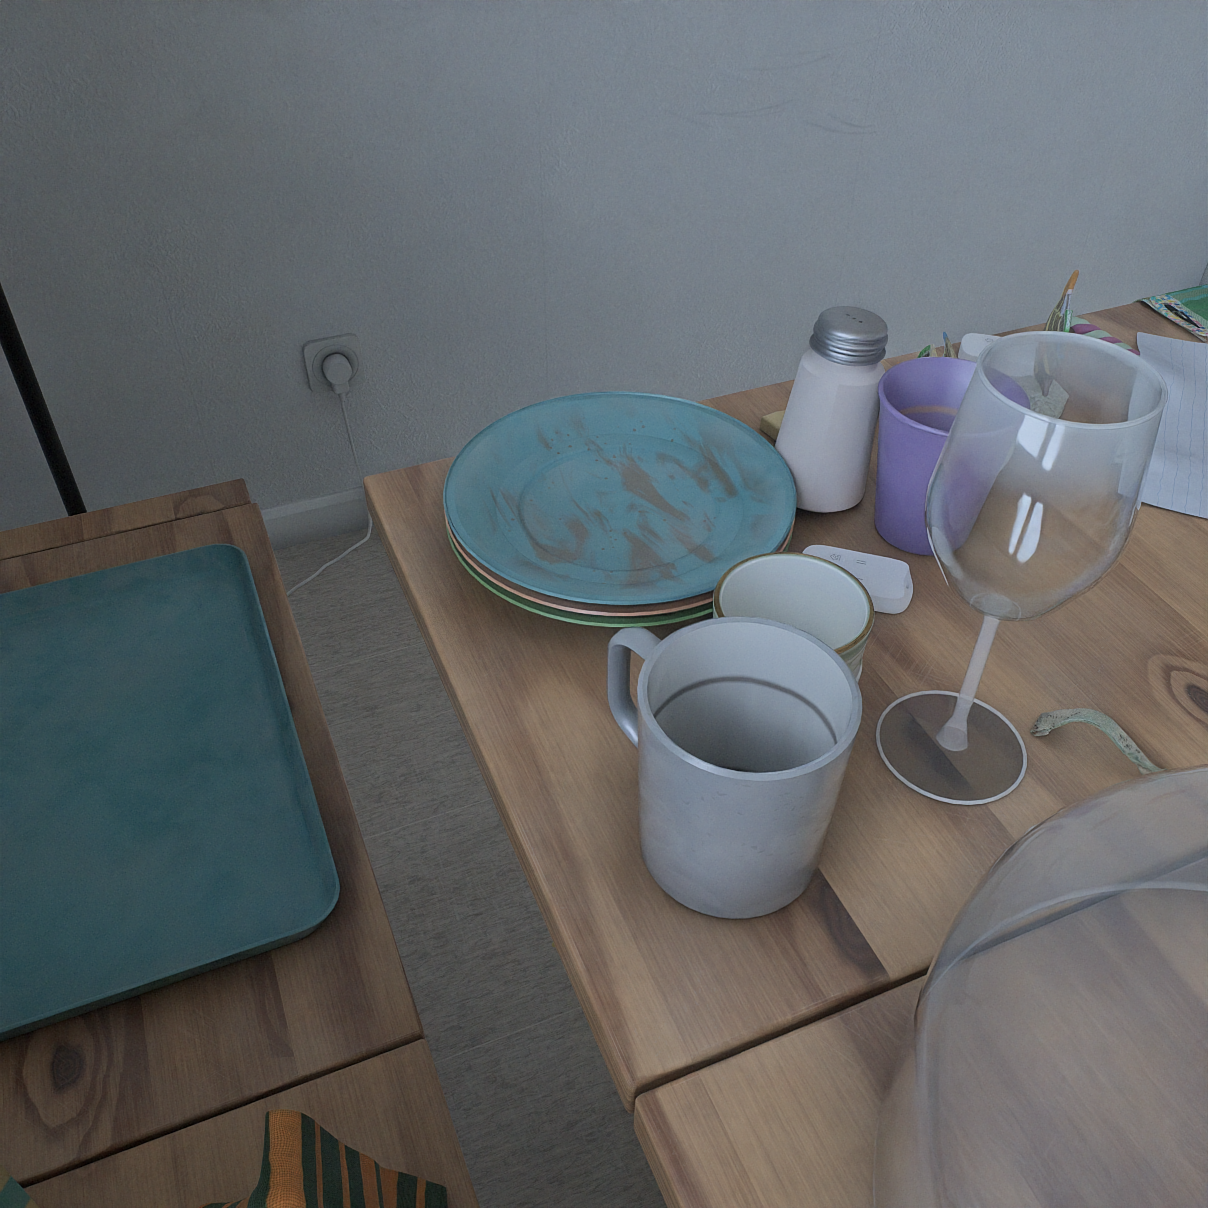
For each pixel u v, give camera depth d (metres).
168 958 0.750
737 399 0.736
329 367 1.599
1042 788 0.500
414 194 1.524
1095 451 0.369
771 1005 0.423
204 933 0.765
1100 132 1.920
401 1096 0.686
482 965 1.255
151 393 1.556
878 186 1.812
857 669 0.493
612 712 0.486
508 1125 1.125
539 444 0.654
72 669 0.948
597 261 1.699
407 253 1.573
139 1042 0.710
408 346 1.665
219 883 0.794
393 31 1.383
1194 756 0.514
